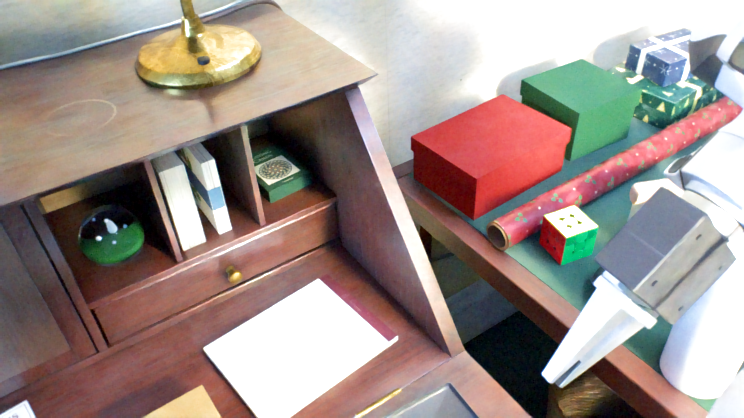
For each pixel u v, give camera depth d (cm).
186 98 62.7
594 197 100.2
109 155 55.2
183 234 72.5
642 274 53.0
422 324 74.1
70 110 61.7
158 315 74.4
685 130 109.6
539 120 106.0
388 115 110.7
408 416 65.0
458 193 100.0
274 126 90.8
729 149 54.2
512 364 160.7
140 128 58.6
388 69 105.3
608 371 79.0
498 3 112.0
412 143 104.2
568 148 110.3
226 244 74.5
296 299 77.7
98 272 71.5
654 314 61.4
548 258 92.6
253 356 71.2
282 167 82.9
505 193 101.6
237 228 76.5
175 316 75.8
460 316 157.7
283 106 60.7
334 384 68.6
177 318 76.1
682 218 52.7
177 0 79.6
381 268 77.9
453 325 71.3
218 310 77.9
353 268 82.6
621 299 55.2
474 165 96.7
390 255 74.1
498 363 161.1
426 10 103.4
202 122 59.0
